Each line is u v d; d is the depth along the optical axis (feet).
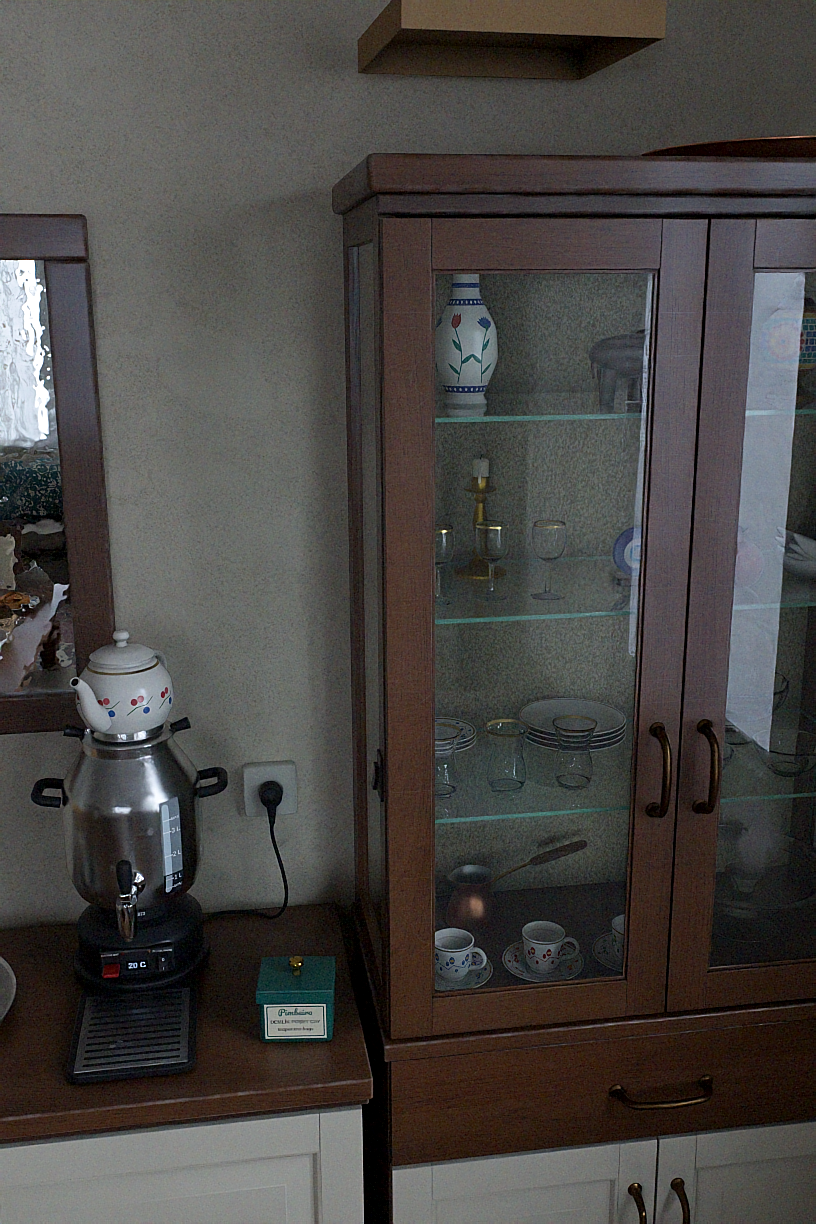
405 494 4.572
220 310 5.589
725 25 5.624
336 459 5.848
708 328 4.595
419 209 4.322
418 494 4.580
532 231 4.401
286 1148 4.988
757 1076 5.513
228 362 5.654
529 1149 5.417
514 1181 5.449
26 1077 4.955
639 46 4.724
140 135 5.349
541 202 4.382
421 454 4.543
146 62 5.279
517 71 5.310
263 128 5.421
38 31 5.184
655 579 4.820
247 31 5.311
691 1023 5.356
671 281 4.527
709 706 5.001
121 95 5.297
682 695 4.986
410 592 4.673
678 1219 5.648
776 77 5.721
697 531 4.797
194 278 5.536
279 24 5.325
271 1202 5.046
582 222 4.421
